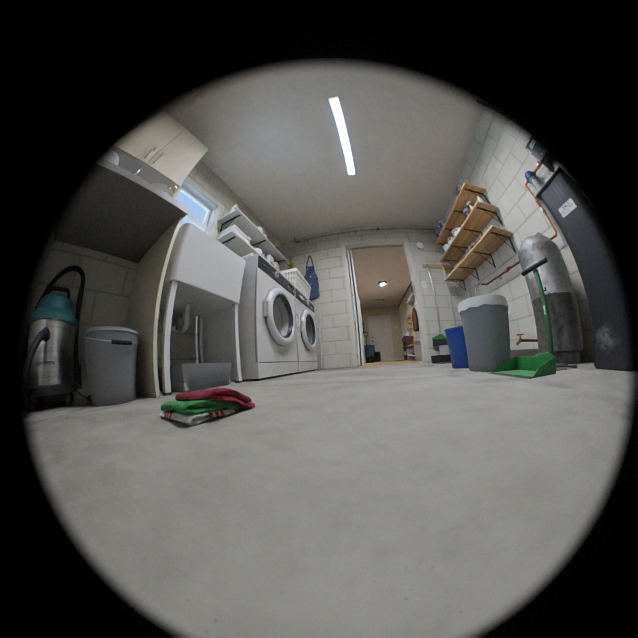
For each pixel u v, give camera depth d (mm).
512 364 489
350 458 139
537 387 203
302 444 174
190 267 608
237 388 731
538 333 551
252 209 1753
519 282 874
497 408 178
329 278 2602
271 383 888
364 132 630
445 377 579
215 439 178
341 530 63
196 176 703
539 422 95
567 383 144
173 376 638
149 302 473
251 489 96
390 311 7479
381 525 63
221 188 1099
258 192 1454
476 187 714
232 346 1136
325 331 2650
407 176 1201
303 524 68
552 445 54
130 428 159
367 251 3229
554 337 406
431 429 172
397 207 1853
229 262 876
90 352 209
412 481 95
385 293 5771
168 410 239
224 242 1304
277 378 1250
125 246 374
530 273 481
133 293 553
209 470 112
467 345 694
